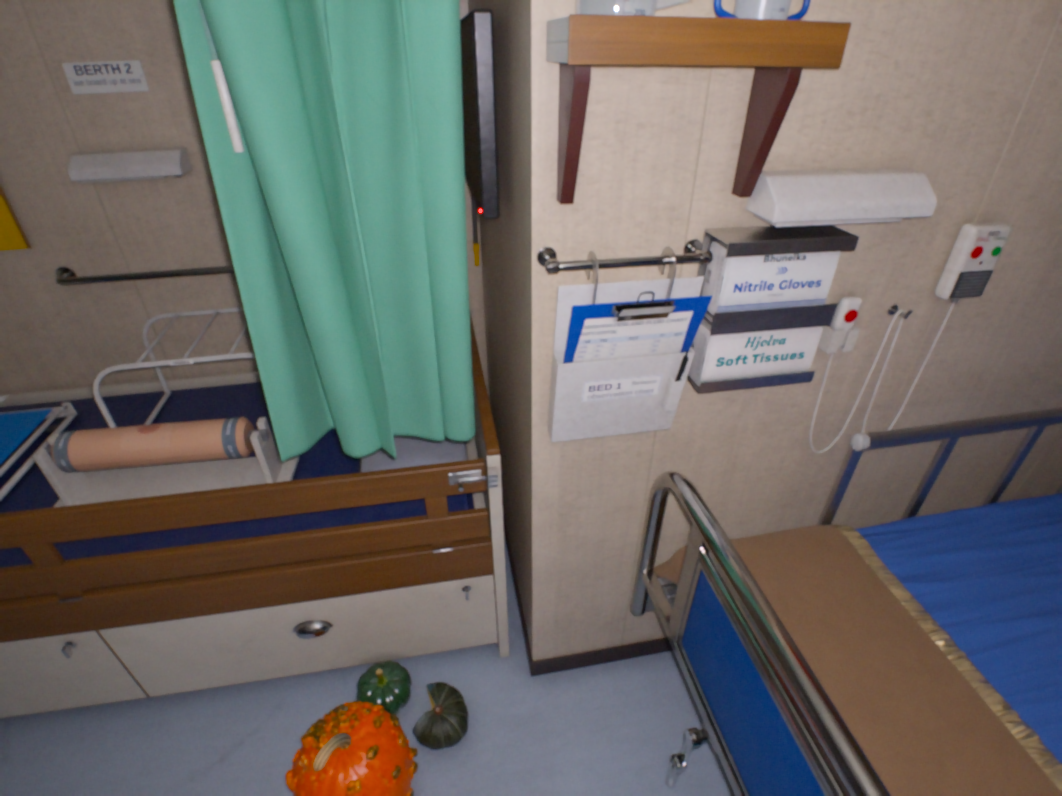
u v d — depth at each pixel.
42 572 1.141
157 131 1.499
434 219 0.858
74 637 1.264
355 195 0.870
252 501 1.140
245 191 0.827
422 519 1.268
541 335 0.967
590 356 0.913
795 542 1.180
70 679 1.344
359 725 1.206
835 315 1.045
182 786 1.332
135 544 1.276
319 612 1.372
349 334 0.945
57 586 1.170
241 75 0.692
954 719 0.862
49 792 1.310
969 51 0.825
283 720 1.475
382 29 0.733
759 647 0.760
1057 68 0.865
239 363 1.929
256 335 0.926
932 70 0.832
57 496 1.413
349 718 1.216
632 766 1.382
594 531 1.286
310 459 1.547
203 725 1.460
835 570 1.120
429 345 0.996
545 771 1.373
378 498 1.199
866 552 1.164
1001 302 1.128
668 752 1.410
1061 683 0.923
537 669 1.568
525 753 1.409
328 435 1.644
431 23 0.702
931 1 0.775
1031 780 0.782
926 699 0.891
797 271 0.911
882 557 1.167
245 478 1.447
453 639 1.540
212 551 1.196
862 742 0.837
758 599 0.753
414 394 1.076
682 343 0.928
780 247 0.863
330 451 1.578
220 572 1.292
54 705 1.390
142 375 1.885
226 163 0.793
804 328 0.973
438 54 0.722
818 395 1.177
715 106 0.805
